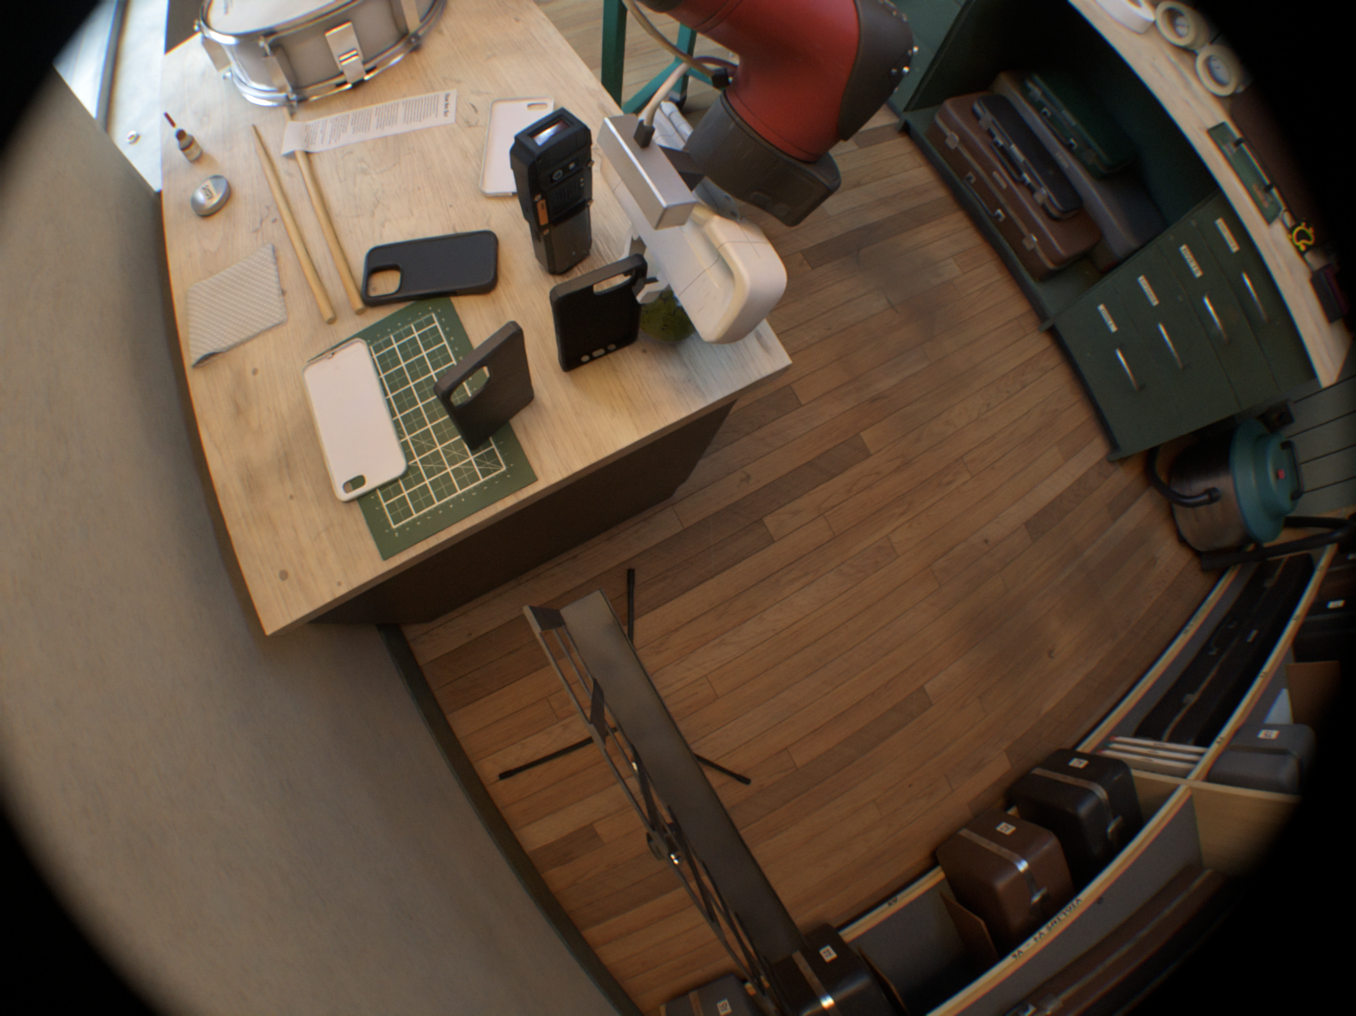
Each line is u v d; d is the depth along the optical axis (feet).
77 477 1.416
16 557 1.007
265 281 2.171
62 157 1.576
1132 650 4.631
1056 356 5.133
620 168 1.326
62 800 0.818
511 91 2.436
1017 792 3.873
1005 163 4.429
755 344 2.262
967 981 3.643
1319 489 3.780
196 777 1.400
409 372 2.143
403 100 2.397
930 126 4.961
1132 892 2.542
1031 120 4.709
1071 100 4.332
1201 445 4.476
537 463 2.124
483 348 1.606
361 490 2.041
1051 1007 2.120
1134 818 3.116
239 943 1.106
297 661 2.518
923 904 3.797
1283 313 2.495
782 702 4.379
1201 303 3.203
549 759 4.020
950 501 4.762
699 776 1.966
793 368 4.875
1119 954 2.209
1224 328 3.080
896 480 4.760
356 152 2.331
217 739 1.619
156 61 2.885
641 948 3.922
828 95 1.133
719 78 1.220
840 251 5.128
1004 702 4.472
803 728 4.350
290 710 2.221
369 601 2.581
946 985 3.635
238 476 2.034
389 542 2.026
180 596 1.811
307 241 2.233
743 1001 3.158
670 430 2.275
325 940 1.476
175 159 2.292
